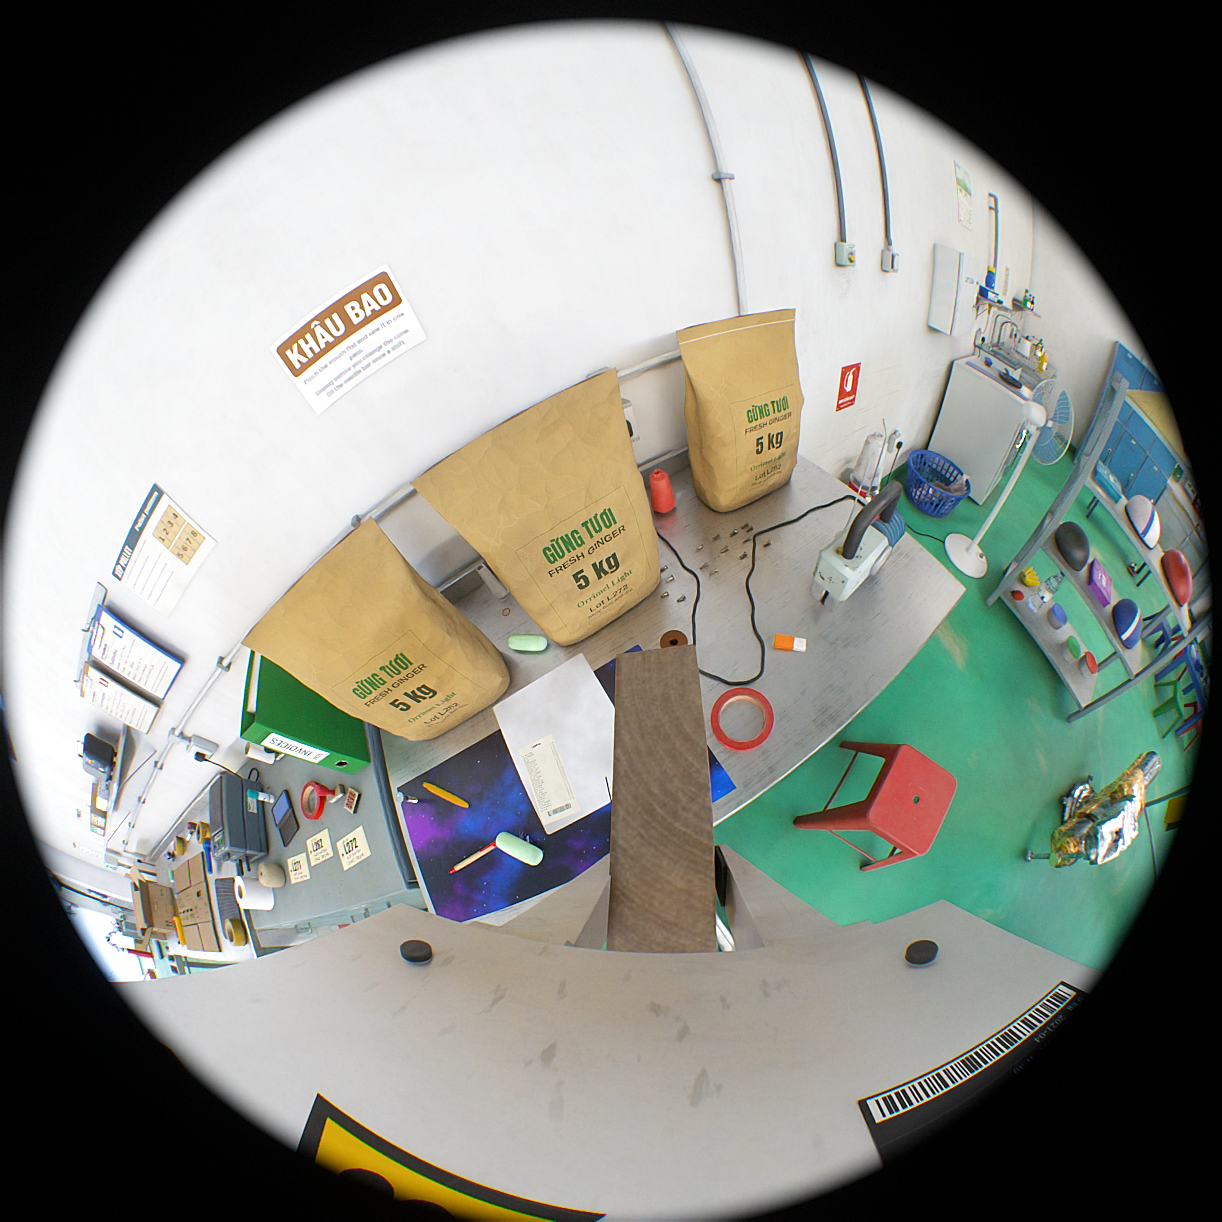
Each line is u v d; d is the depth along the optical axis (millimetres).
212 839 515
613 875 121
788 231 441
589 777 576
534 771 603
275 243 148
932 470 1675
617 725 163
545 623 622
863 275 571
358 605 432
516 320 486
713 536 762
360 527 374
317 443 462
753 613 642
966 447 1310
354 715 515
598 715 628
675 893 110
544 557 512
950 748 989
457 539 790
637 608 720
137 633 342
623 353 625
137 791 502
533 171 249
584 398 421
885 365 933
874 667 529
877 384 1007
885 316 727
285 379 344
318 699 641
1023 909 429
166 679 455
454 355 487
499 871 522
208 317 160
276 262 178
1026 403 536
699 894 107
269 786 743
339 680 462
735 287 563
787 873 1003
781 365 539
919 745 1054
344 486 553
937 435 1482
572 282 463
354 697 485
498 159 208
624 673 179
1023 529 1247
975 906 596
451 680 568
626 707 167
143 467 221
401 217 239
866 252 494
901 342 852
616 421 463
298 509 522
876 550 497
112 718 343
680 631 619
